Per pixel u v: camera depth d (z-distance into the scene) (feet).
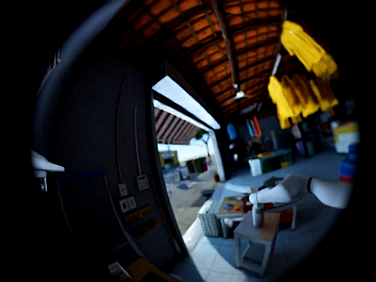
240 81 8.135
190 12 1.780
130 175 2.401
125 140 2.571
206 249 2.581
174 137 12.121
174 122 9.984
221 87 8.464
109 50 1.864
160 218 2.686
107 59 1.892
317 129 7.766
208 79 6.967
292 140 10.569
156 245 1.917
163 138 10.622
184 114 6.673
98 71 1.656
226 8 1.587
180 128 11.600
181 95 4.774
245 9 1.426
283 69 6.529
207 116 8.557
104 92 1.982
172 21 2.155
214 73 6.313
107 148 1.954
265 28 2.353
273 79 2.952
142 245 1.557
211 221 3.529
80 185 0.998
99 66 1.647
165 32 2.437
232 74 6.298
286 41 1.410
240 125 22.661
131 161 2.587
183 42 3.422
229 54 4.198
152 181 2.925
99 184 1.463
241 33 3.105
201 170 13.443
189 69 5.473
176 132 11.609
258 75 7.182
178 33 2.812
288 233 1.588
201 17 2.185
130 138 2.764
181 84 4.334
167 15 1.698
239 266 1.222
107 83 2.062
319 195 0.282
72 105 1.027
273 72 6.191
